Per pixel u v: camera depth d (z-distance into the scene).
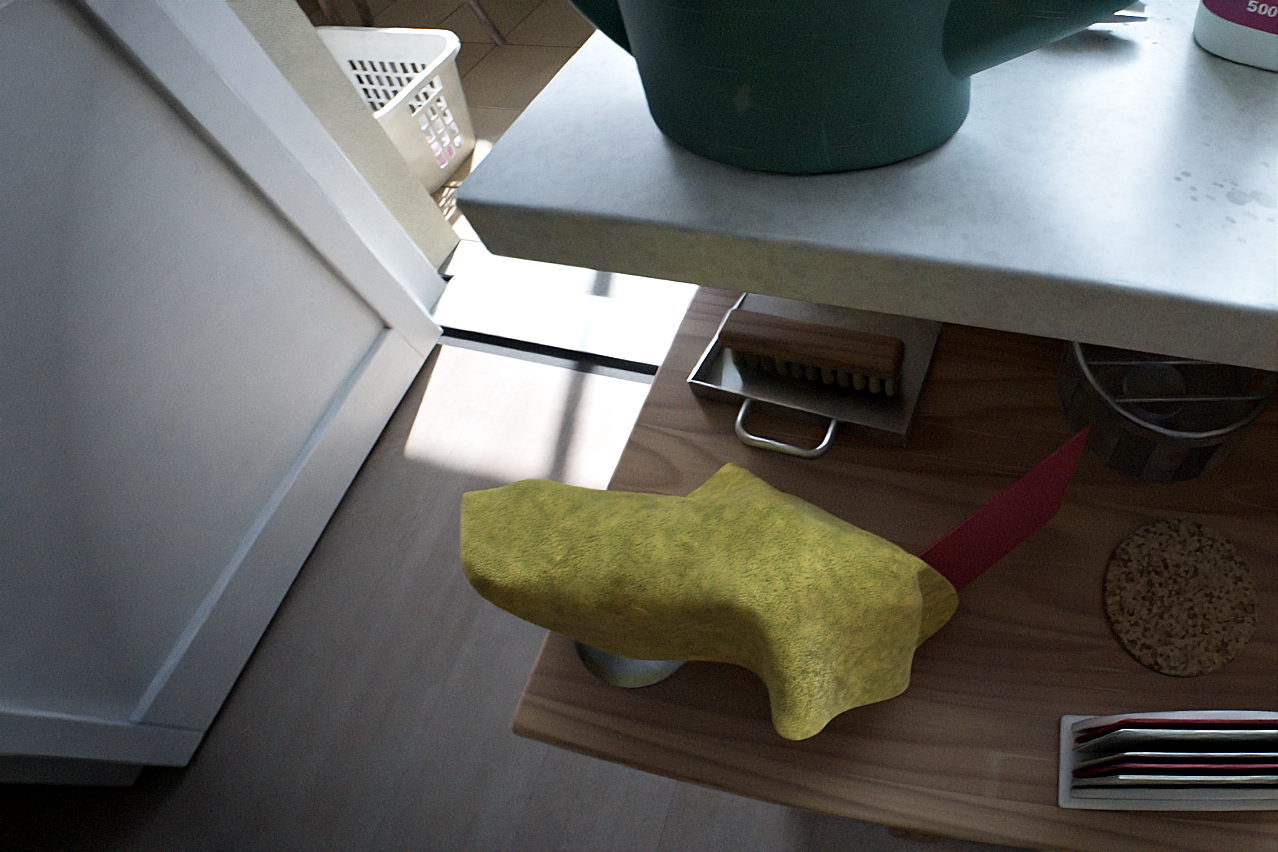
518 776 0.786
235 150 0.748
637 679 0.341
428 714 0.816
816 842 0.778
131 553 0.675
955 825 0.316
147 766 0.729
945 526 0.413
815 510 0.302
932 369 0.479
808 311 0.501
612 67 0.326
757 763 0.327
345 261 0.943
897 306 0.282
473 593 0.921
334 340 0.954
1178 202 0.285
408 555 0.943
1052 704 0.355
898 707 0.350
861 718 0.345
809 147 0.266
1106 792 0.285
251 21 0.827
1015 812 0.321
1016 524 0.368
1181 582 0.394
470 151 1.497
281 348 0.862
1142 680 0.364
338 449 0.960
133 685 0.677
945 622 0.342
